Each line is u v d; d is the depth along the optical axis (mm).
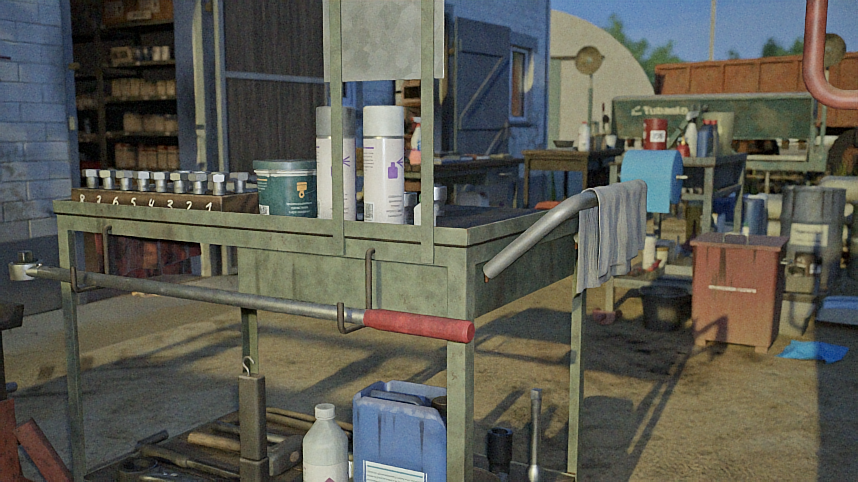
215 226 1369
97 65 7709
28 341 3655
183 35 5134
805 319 3758
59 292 4307
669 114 7880
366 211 1263
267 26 5346
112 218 1500
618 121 8183
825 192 5103
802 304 3988
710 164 3910
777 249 3368
